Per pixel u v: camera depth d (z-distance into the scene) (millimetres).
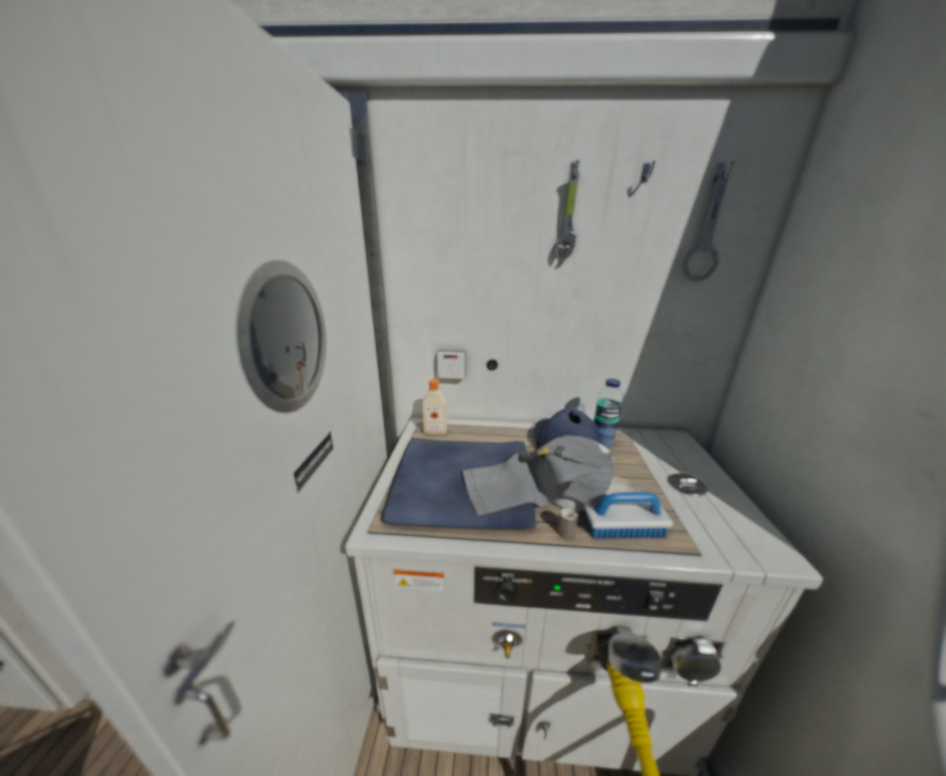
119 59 342
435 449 1010
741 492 893
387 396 1195
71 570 321
